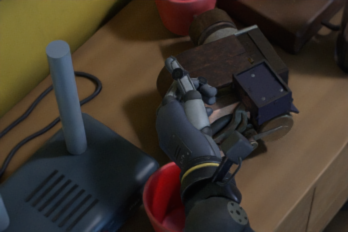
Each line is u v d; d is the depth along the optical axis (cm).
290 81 134.4
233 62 123.5
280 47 138.3
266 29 137.1
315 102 132.0
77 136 116.4
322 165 125.6
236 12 139.7
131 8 143.6
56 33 134.3
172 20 136.4
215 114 118.4
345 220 197.9
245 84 115.9
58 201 115.5
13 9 122.3
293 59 136.8
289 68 135.8
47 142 121.3
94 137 121.3
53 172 118.1
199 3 132.3
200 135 105.4
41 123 130.9
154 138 128.9
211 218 96.8
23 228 113.4
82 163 119.0
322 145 127.6
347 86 133.6
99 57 137.9
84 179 117.5
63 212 114.5
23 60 131.0
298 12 135.8
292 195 122.9
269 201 122.4
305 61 136.6
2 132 129.3
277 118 120.3
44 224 113.7
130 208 118.6
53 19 131.7
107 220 114.9
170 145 107.9
